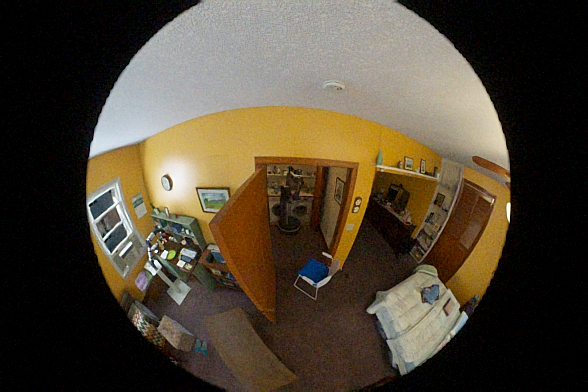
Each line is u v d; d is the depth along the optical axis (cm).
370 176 131.9
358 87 46.5
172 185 111.6
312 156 118.6
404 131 100.1
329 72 38.1
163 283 77.8
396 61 15.5
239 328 65.0
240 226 44.5
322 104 87.2
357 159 123.0
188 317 58.2
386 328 56.8
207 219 135.7
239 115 96.0
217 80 36.5
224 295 128.7
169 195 116.0
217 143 103.4
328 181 278.0
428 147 118.6
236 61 26.0
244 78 42.0
